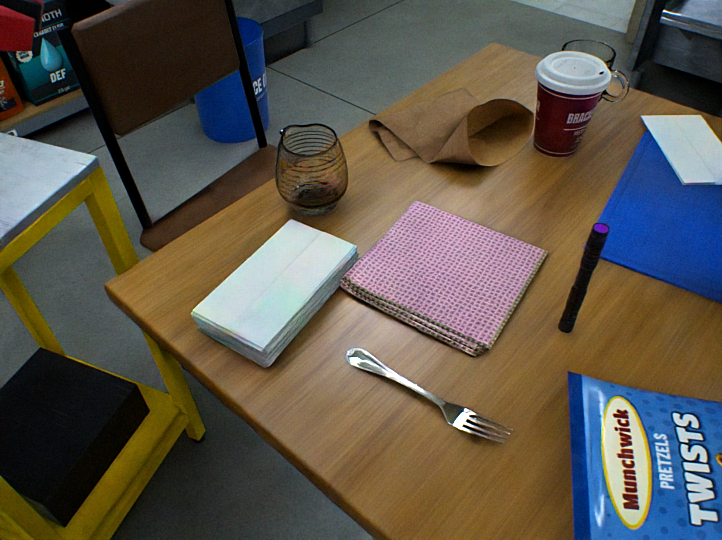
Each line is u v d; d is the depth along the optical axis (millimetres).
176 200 1955
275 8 2419
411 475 496
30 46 291
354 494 485
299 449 515
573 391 518
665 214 716
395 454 509
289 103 2378
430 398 539
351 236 706
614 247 677
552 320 609
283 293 599
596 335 594
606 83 727
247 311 583
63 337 1559
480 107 792
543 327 603
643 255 667
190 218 1181
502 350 584
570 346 585
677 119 856
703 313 610
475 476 493
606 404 502
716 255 664
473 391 552
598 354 577
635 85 2332
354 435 523
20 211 725
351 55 2663
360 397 550
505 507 474
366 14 2980
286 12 2479
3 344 1547
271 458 1305
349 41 2765
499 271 647
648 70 2508
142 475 1141
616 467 460
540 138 803
